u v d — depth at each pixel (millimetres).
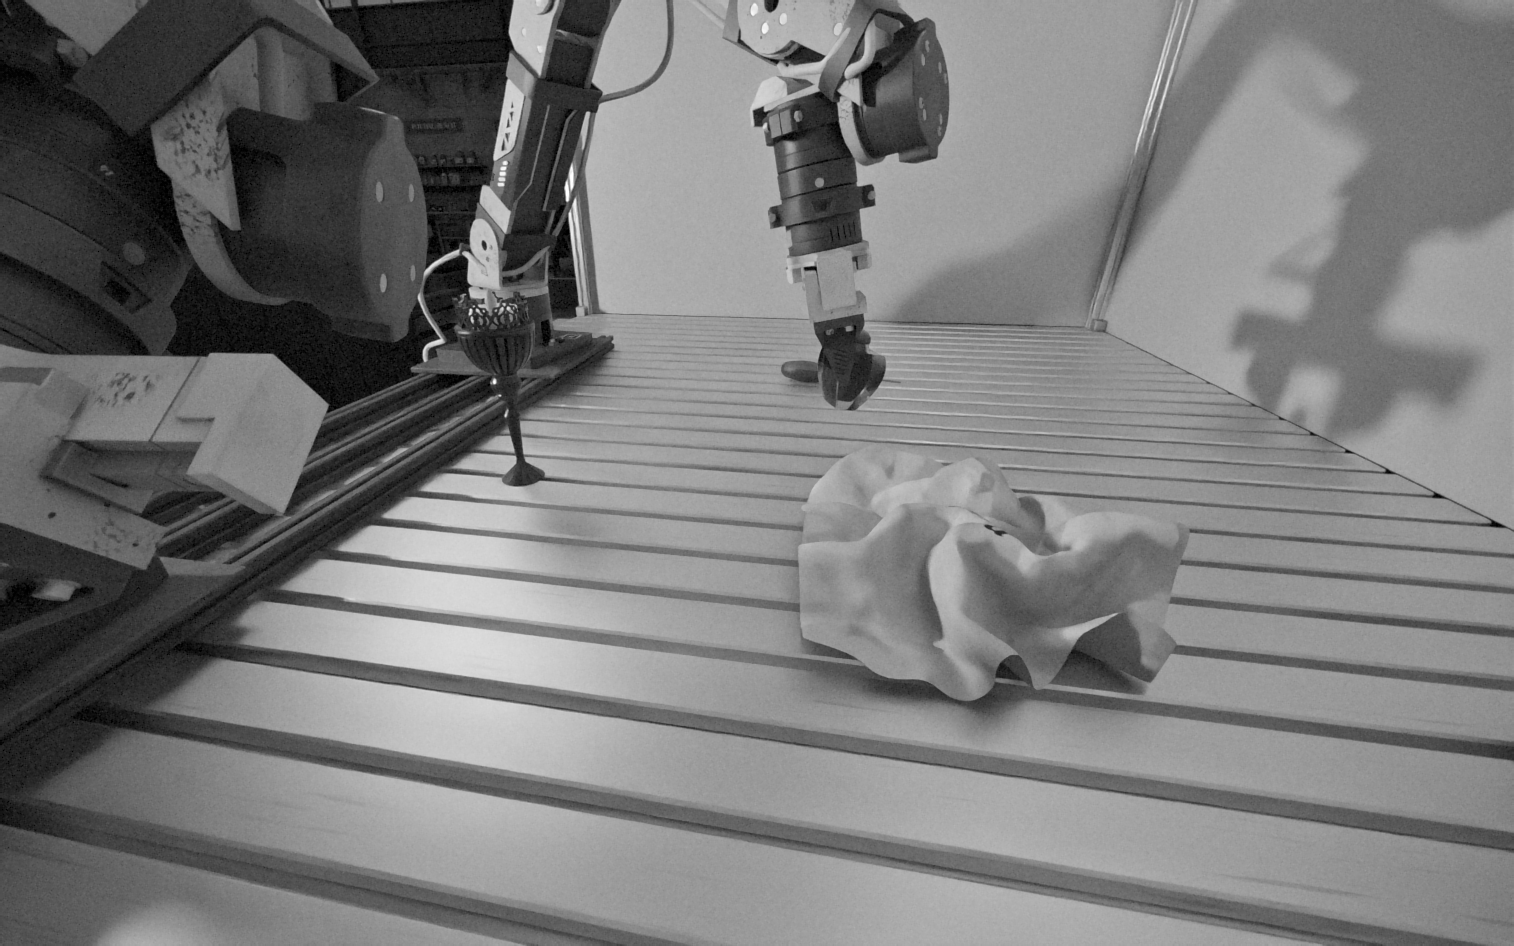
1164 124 816
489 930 184
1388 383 468
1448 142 435
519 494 432
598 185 1017
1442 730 237
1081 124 857
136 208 161
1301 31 583
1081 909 178
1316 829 200
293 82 188
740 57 895
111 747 233
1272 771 220
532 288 680
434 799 212
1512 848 203
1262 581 329
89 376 128
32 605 124
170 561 308
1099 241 920
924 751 234
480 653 280
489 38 10053
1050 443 516
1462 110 427
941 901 180
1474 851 193
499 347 386
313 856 193
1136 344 847
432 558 355
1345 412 504
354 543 371
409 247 205
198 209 158
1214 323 681
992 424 560
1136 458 494
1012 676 265
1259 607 313
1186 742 232
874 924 174
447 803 210
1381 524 385
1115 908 178
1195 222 731
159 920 176
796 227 402
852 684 261
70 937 172
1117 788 224
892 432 542
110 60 136
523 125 529
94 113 157
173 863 193
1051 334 928
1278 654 278
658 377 719
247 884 186
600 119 969
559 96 521
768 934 172
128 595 275
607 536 377
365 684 262
